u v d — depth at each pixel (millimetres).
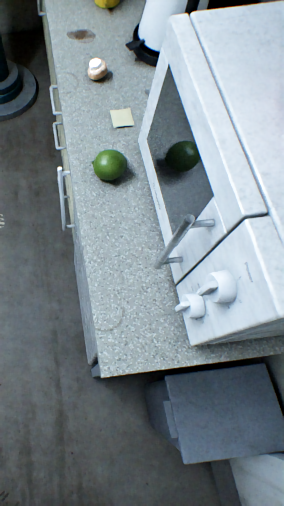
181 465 1248
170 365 537
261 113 383
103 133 723
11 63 1908
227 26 441
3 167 1802
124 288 589
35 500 1222
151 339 554
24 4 2069
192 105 420
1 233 1650
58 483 1240
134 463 1256
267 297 313
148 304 576
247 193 346
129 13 873
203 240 437
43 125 1905
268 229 329
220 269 400
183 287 532
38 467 1262
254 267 328
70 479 1244
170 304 575
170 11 692
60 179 834
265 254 319
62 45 836
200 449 854
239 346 544
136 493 1219
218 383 913
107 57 813
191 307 456
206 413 886
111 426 1307
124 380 1370
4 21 2149
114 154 626
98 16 873
